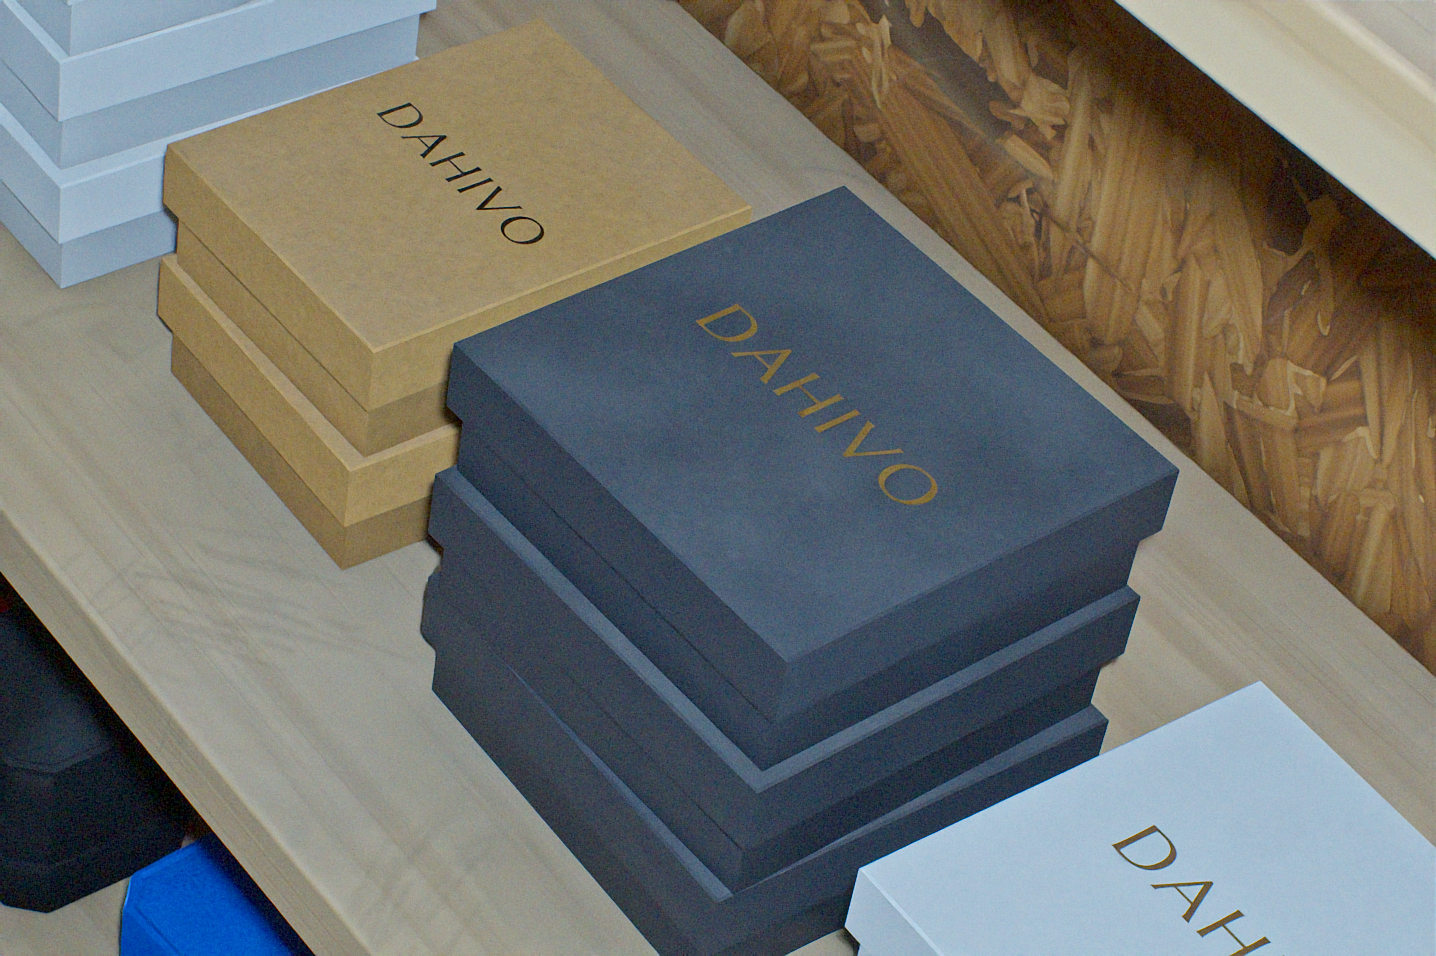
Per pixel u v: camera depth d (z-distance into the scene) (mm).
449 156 733
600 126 748
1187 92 766
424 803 688
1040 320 829
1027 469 645
